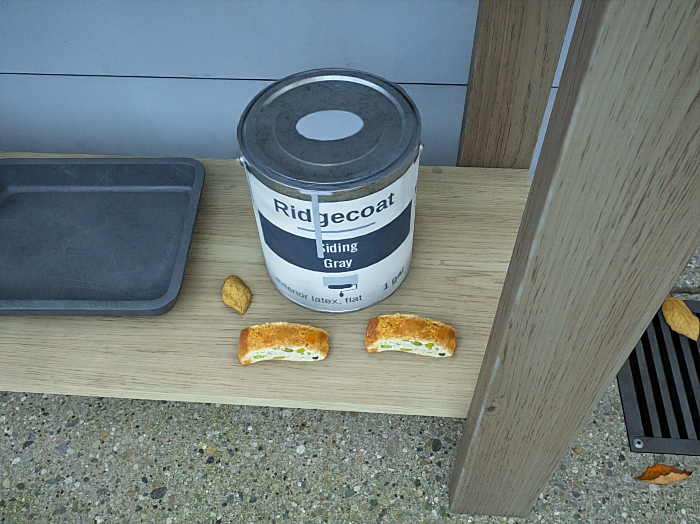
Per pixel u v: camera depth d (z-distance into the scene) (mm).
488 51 692
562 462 798
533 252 368
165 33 827
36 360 674
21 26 835
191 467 807
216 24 812
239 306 699
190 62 857
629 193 325
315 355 657
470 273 726
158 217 784
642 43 259
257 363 665
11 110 954
